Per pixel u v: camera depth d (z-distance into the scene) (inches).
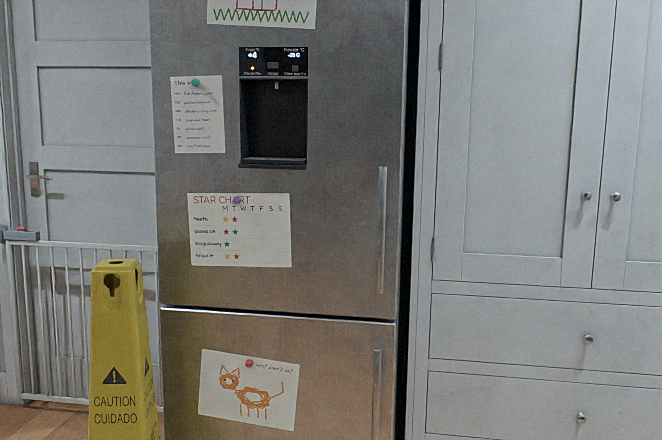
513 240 70.35
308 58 66.37
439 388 74.37
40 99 105.97
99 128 105.15
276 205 69.66
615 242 68.27
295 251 70.21
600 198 67.76
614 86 65.64
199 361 74.49
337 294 70.25
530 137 68.19
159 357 103.85
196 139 69.90
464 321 72.51
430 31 67.75
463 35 67.26
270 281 71.30
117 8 101.16
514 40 66.80
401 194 69.82
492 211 70.19
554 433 72.98
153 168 104.19
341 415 72.64
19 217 108.51
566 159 67.96
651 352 69.61
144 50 101.04
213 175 70.30
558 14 65.66
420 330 73.56
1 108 103.24
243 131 69.69
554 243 69.66
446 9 67.10
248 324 72.64
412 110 88.45
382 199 65.20
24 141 107.22
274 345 72.55
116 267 63.71
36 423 105.49
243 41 67.21
